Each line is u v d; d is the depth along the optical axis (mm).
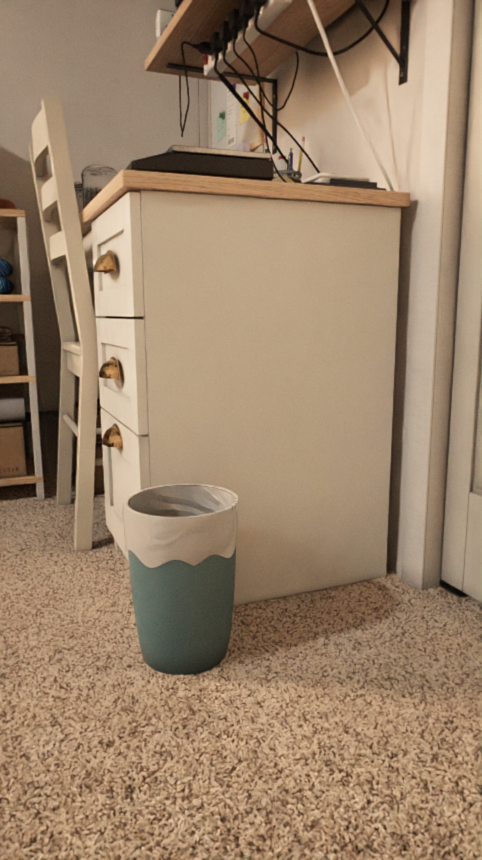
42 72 1854
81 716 822
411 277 1151
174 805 677
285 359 1079
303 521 1151
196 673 919
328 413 1131
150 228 952
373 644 996
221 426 1054
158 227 956
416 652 981
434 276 1083
